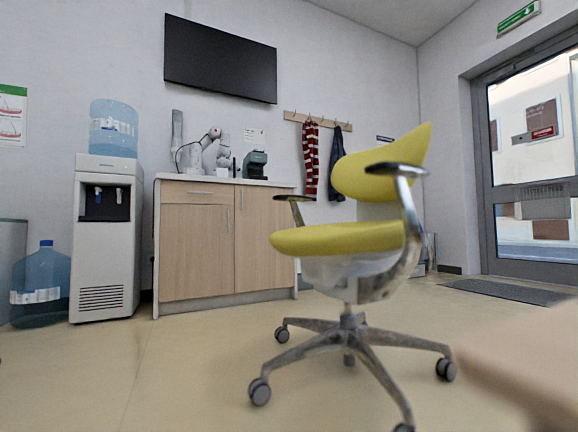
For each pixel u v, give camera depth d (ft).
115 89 5.966
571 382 0.478
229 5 7.289
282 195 3.657
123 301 4.752
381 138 9.508
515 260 8.081
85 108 5.698
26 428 2.138
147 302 5.862
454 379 2.765
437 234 9.302
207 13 7.004
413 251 2.199
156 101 6.324
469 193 8.938
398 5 8.648
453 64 9.222
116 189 4.936
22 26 5.322
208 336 3.957
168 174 4.908
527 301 5.554
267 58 7.432
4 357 3.360
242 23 7.426
